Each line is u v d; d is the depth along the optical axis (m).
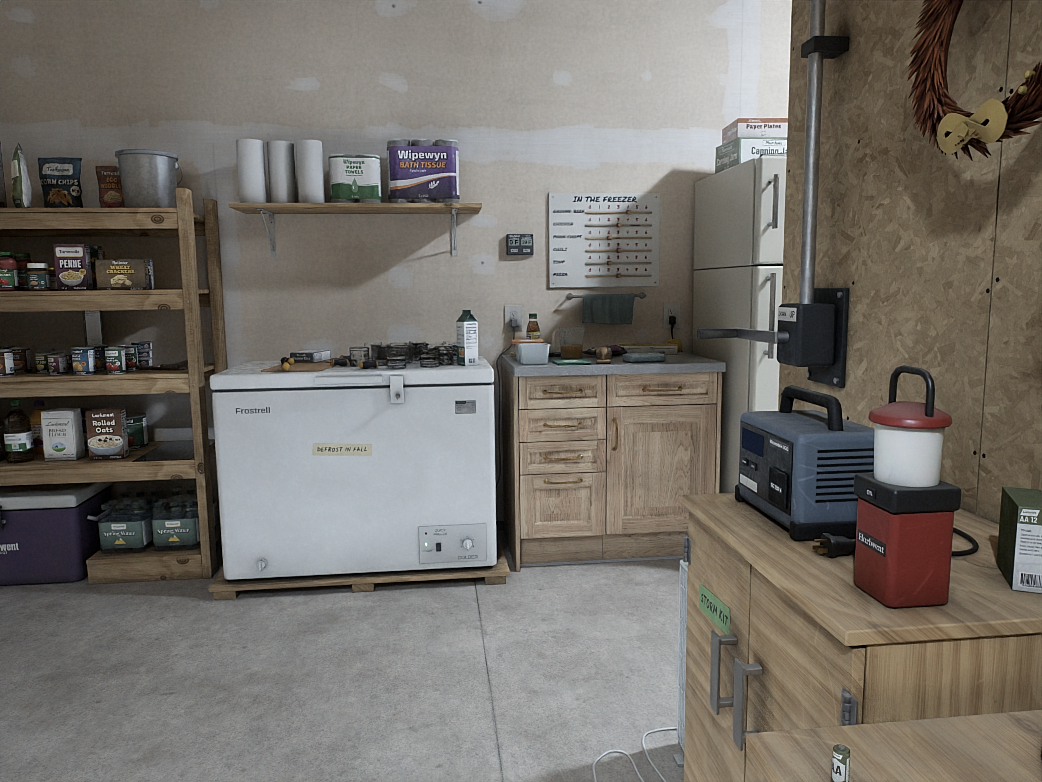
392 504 3.077
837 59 1.656
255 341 3.608
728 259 3.306
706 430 3.308
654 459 3.299
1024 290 1.149
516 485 3.242
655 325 3.823
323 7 3.450
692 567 1.391
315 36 3.462
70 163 3.294
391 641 2.659
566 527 3.292
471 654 2.557
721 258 3.386
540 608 2.918
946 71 1.236
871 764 0.750
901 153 1.440
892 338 1.484
